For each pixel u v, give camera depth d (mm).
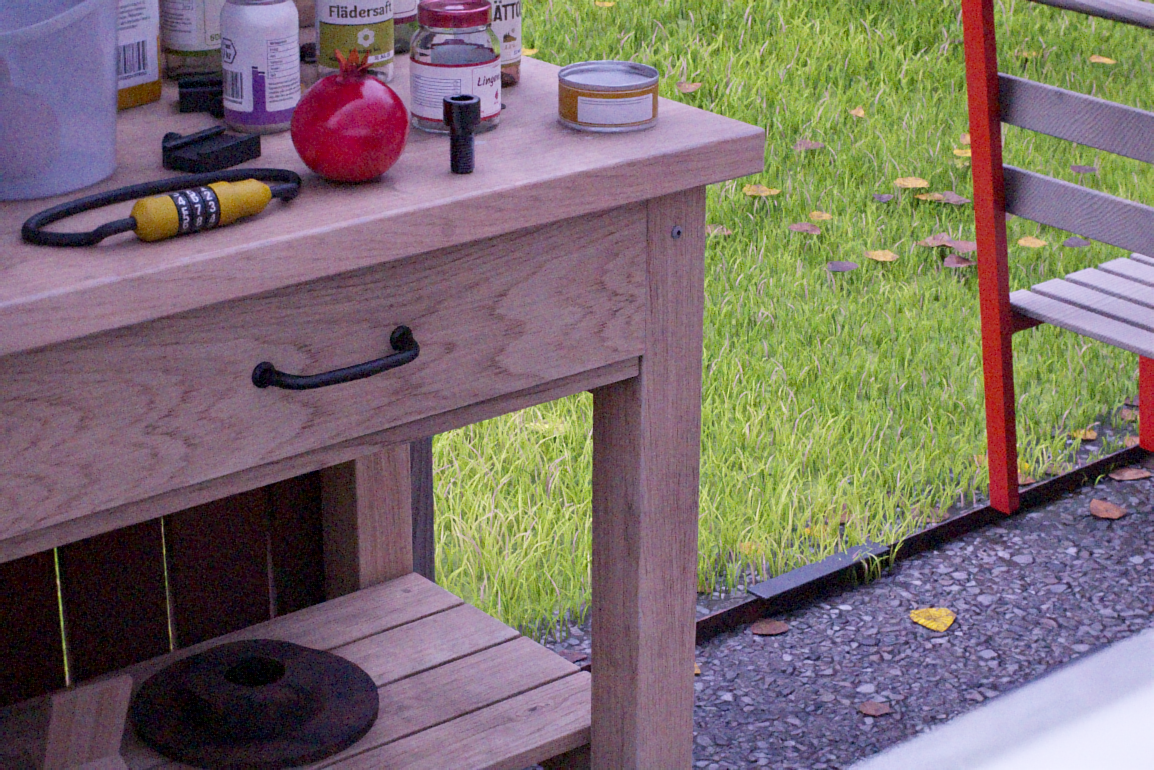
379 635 2493
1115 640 2942
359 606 2554
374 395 1942
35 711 2334
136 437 1808
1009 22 5547
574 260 2037
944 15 5619
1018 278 4131
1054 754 191
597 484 2222
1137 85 5312
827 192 4522
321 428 1918
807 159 4671
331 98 1886
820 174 4646
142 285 1732
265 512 2623
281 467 1916
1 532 1755
